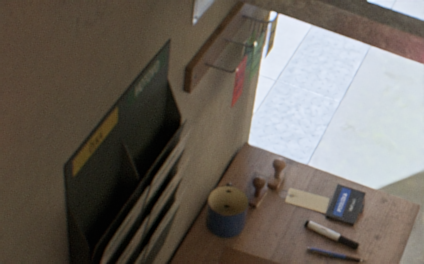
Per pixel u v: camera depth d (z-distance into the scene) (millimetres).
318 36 4186
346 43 4198
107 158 1333
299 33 4174
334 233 2054
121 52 1254
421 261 3321
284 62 3988
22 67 971
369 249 2068
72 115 1158
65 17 1036
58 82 1080
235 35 1832
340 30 825
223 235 1975
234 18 1720
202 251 1940
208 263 1921
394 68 4149
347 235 2083
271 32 1881
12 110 981
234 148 2185
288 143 3606
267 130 3631
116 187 1417
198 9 1524
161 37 1399
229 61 1858
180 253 1920
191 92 1667
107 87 1247
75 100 1151
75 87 1137
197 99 1723
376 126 3818
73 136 1184
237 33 1842
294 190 2144
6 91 952
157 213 1550
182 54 1535
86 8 1086
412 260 3314
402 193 3559
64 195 1220
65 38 1057
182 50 1527
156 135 1534
